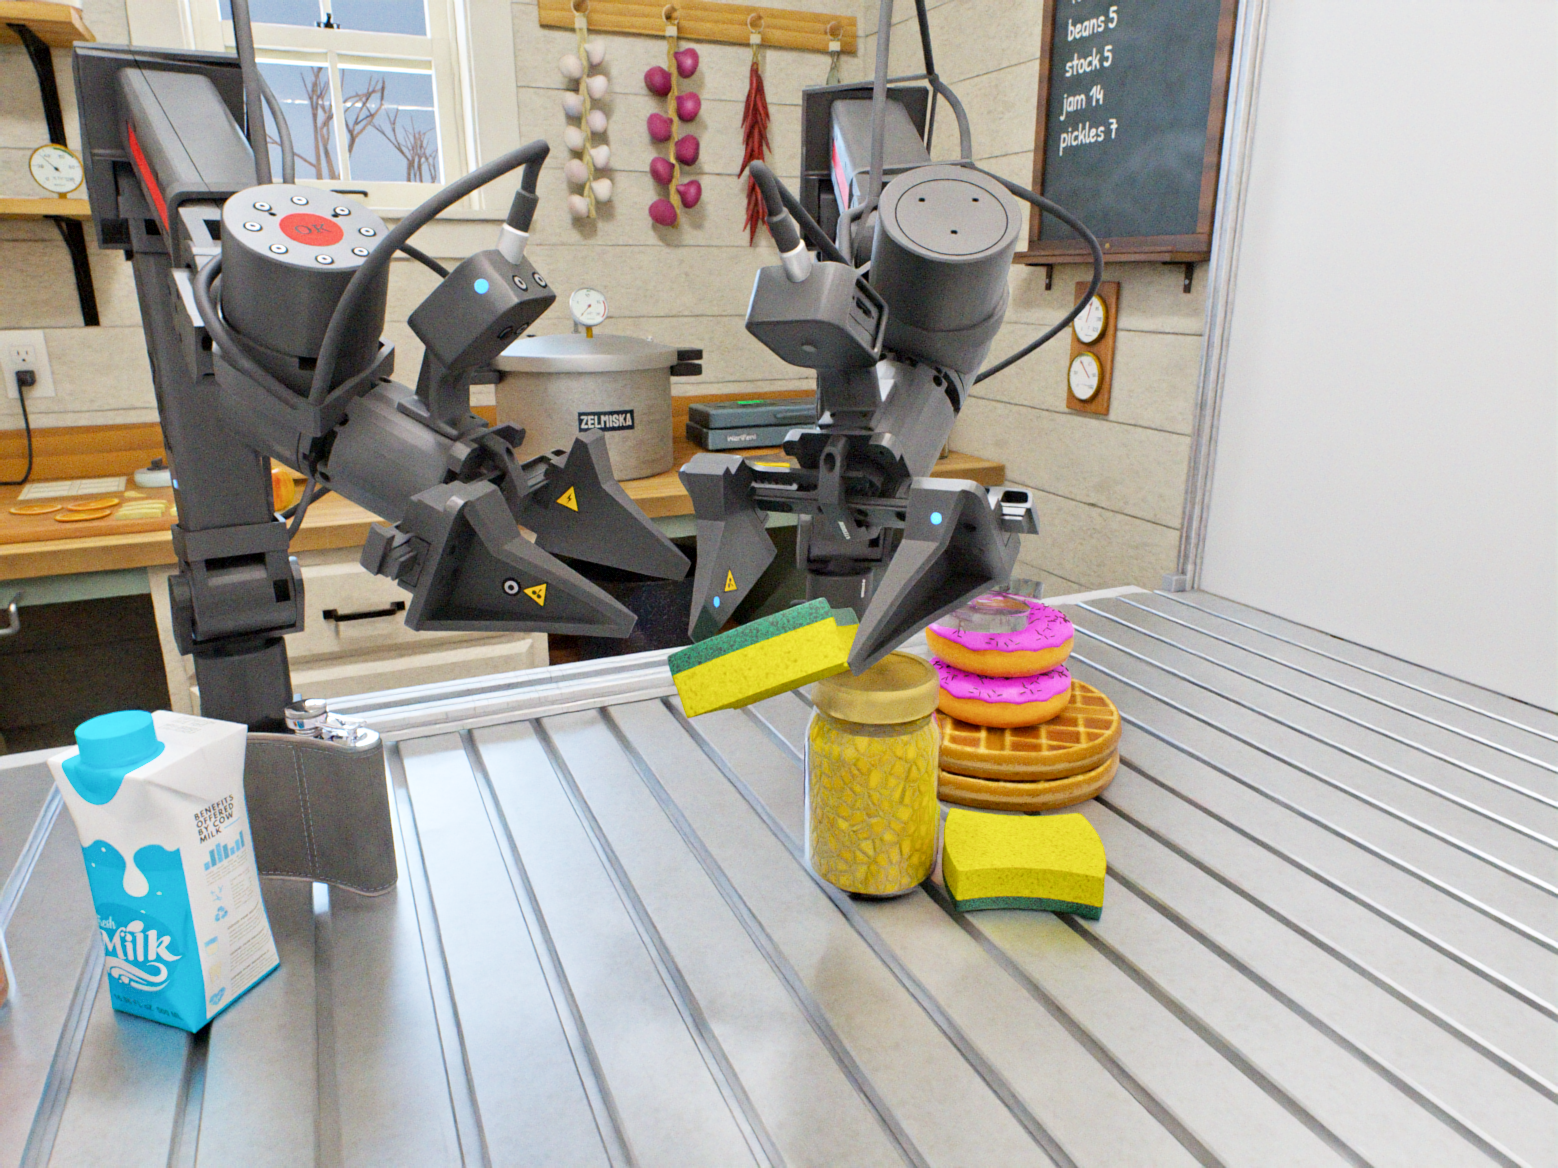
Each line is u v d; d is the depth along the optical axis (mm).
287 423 426
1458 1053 472
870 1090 459
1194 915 574
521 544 408
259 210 404
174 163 528
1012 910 579
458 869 620
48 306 1793
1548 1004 504
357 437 433
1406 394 920
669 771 742
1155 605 1110
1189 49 1446
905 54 2114
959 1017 496
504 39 1955
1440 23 856
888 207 444
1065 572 1842
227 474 690
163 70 604
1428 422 905
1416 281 900
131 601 1963
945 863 596
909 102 717
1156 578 1638
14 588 1395
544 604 420
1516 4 802
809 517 893
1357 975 525
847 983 520
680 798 703
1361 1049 477
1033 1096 448
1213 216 1439
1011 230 438
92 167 616
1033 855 582
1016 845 592
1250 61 1007
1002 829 610
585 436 493
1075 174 1685
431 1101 446
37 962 537
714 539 467
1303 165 986
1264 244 1036
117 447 1874
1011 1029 488
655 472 1849
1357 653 968
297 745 579
